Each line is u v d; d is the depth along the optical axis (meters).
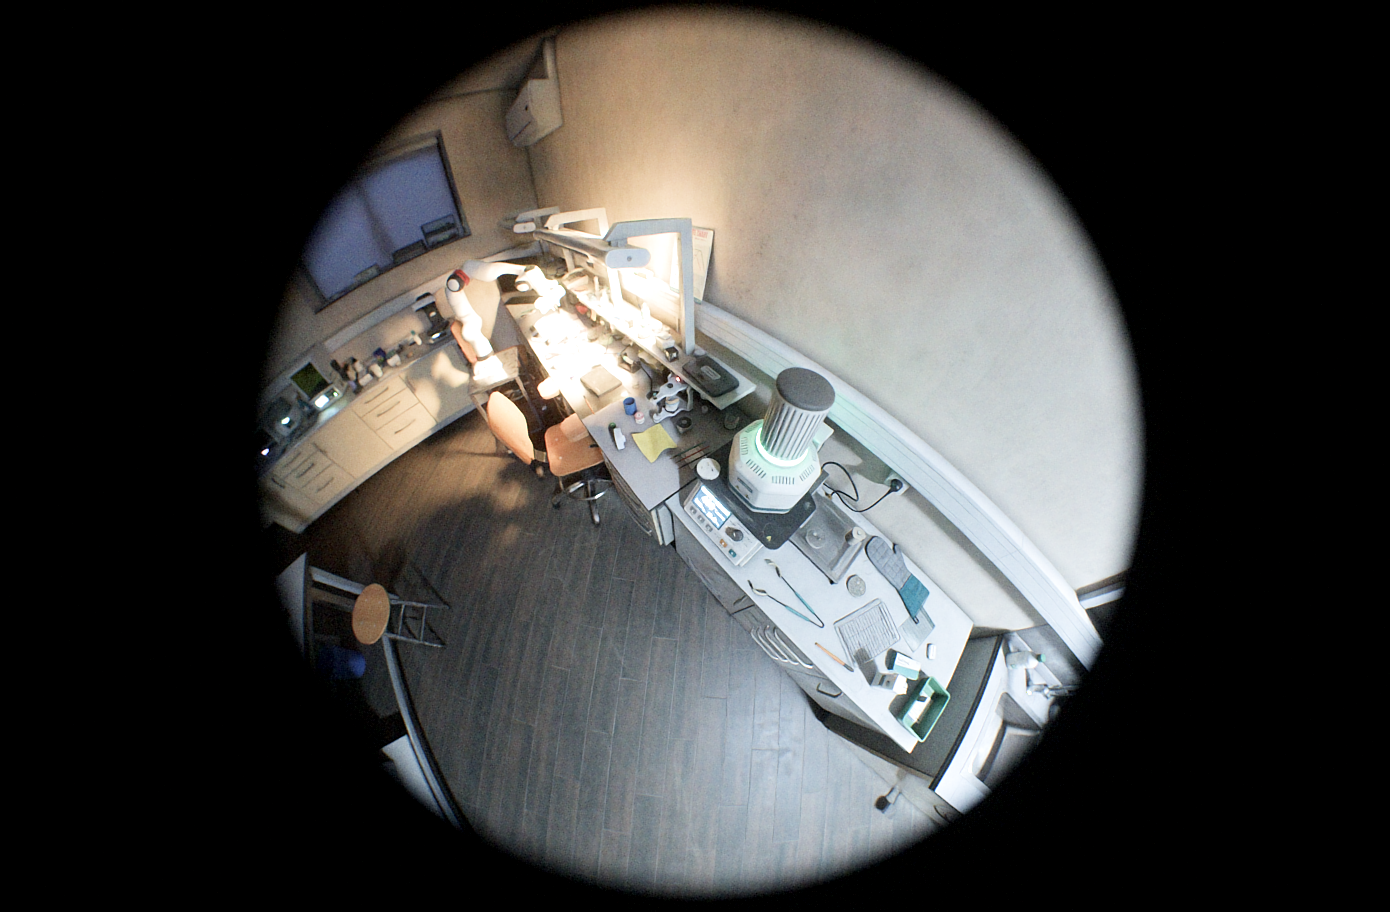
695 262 0.959
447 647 1.139
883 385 0.688
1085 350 0.241
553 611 1.392
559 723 1.015
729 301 0.981
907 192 0.370
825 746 0.981
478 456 2.020
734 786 0.871
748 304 0.920
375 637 0.721
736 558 0.842
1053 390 0.325
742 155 0.573
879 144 0.340
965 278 0.385
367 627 0.736
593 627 1.365
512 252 1.995
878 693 0.601
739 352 1.014
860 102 0.297
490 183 1.463
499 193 1.574
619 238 0.656
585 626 1.363
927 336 0.522
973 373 0.469
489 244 1.831
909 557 0.879
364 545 1.392
